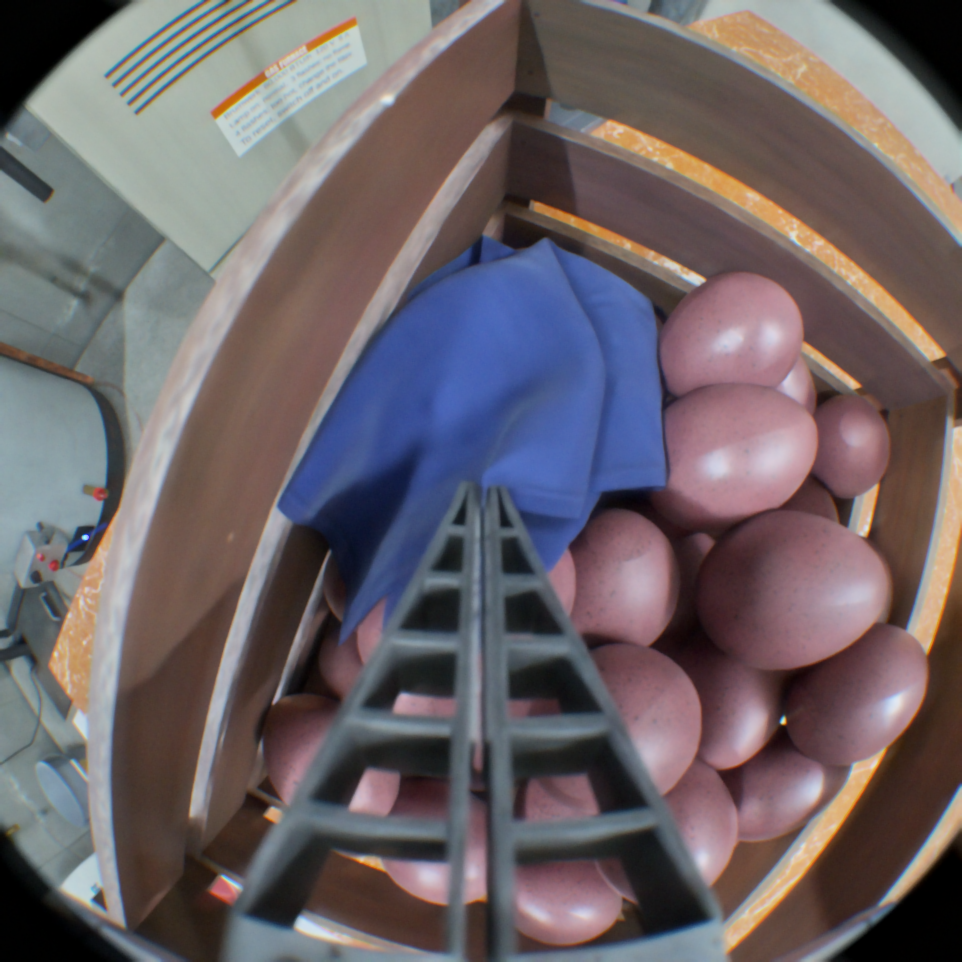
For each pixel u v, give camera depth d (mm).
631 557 148
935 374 144
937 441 148
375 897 155
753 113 93
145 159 309
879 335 152
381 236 109
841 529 120
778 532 126
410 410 150
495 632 70
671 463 154
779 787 121
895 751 106
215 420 78
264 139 436
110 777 63
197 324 69
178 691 93
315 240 81
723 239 166
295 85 391
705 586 143
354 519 164
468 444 147
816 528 121
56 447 714
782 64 303
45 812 647
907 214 84
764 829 118
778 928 92
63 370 755
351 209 87
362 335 143
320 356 111
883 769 107
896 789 92
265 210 71
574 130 151
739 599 127
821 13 356
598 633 151
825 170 96
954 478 265
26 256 620
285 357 94
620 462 139
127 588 66
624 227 194
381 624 128
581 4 79
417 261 145
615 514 162
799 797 115
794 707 124
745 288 154
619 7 77
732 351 158
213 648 109
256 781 201
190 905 93
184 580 85
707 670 151
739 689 138
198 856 128
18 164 188
